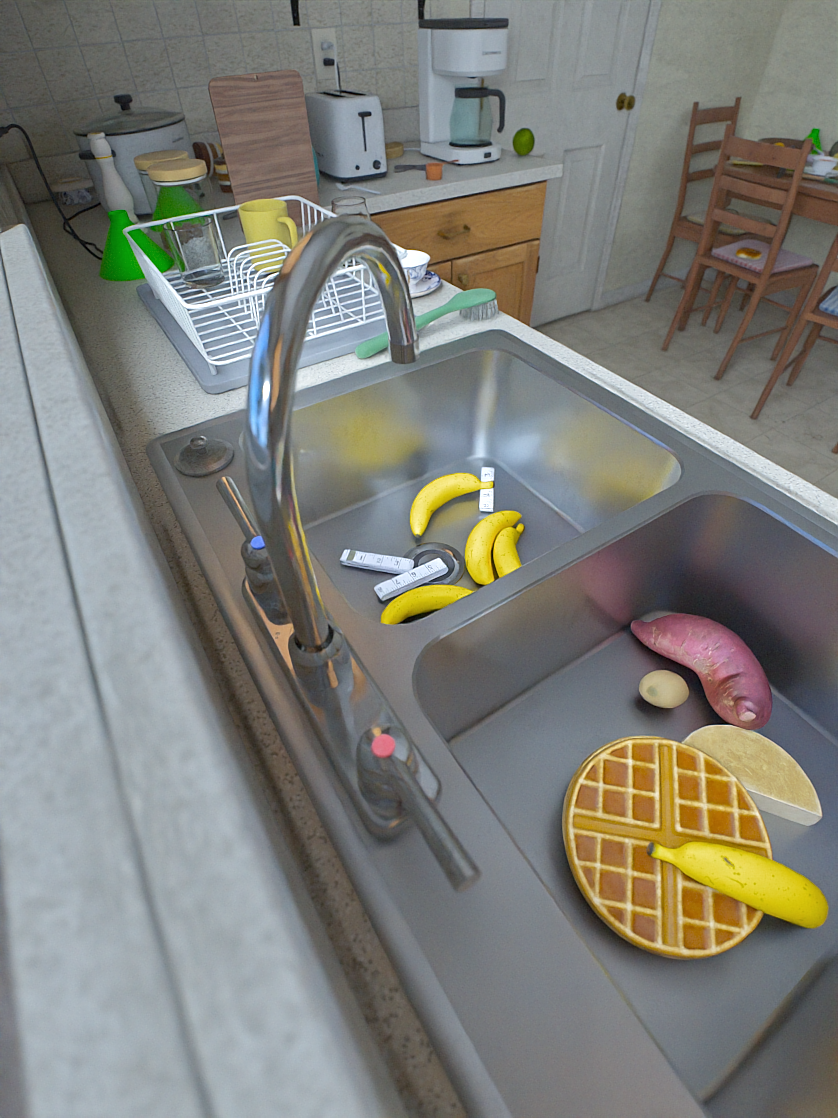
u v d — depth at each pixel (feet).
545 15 6.274
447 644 1.489
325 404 2.313
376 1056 0.807
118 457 1.689
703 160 9.098
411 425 2.639
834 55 7.765
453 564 2.447
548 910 1.009
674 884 1.438
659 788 1.568
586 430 2.319
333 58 5.408
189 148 4.375
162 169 3.050
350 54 5.477
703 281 10.845
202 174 3.131
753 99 8.838
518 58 6.429
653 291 10.485
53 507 0.804
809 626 1.778
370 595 2.335
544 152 7.409
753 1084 1.170
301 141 3.694
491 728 1.908
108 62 4.552
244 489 1.886
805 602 1.760
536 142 7.250
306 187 3.892
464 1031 0.890
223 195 4.760
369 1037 0.841
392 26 5.515
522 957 0.960
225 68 5.012
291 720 1.283
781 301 9.880
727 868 1.335
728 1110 1.144
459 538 2.562
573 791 1.585
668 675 1.878
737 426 7.276
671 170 8.854
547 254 8.559
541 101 6.922
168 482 1.915
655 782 1.578
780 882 1.312
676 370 8.348
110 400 2.345
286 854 0.990
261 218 2.859
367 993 0.936
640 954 1.445
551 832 1.668
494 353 2.592
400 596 2.189
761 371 8.294
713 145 8.644
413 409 2.589
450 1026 0.892
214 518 1.786
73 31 4.321
